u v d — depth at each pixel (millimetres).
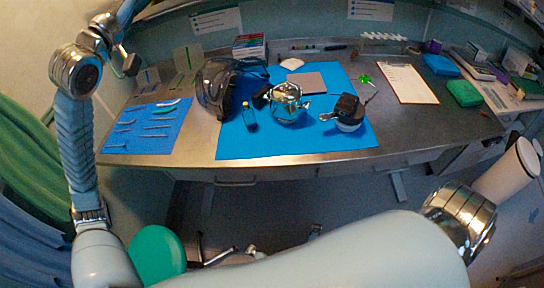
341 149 508
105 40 171
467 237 84
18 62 215
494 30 627
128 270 159
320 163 494
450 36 827
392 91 643
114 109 826
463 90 542
